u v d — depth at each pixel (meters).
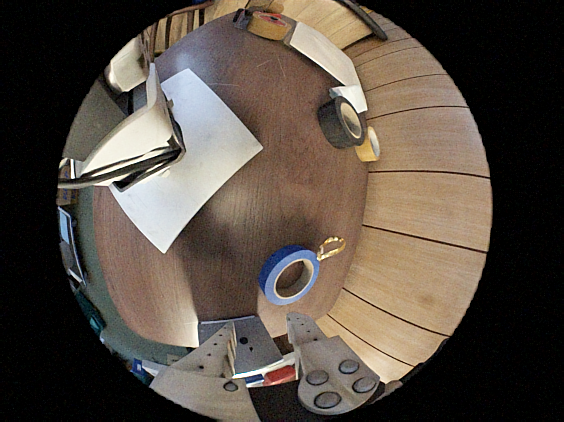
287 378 0.237
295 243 0.214
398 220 0.245
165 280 0.120
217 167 0.132
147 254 0.108
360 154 0.282
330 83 0.229
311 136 0.208
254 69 0.141
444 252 0.100
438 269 0.103
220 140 0.129
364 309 0.254
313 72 0.200
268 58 0.146
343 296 0.338
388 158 0.282
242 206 0.166
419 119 0.154
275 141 0.177
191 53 0.081
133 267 0.094
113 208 0.078
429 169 0.160
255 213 0.176
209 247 0.150
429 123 0.125
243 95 0.144
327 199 0.241
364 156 0.278
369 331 0.200
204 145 0.121
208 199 0.145
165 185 0.106
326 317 0.360
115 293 0.063
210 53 0.097
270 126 0.171
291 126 0.187
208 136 0.122
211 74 0.114
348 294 0.325
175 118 0.098
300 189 0.207
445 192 0.116
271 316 0.212
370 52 0.202
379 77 0.235
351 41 0.243
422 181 0.183
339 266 0.299
